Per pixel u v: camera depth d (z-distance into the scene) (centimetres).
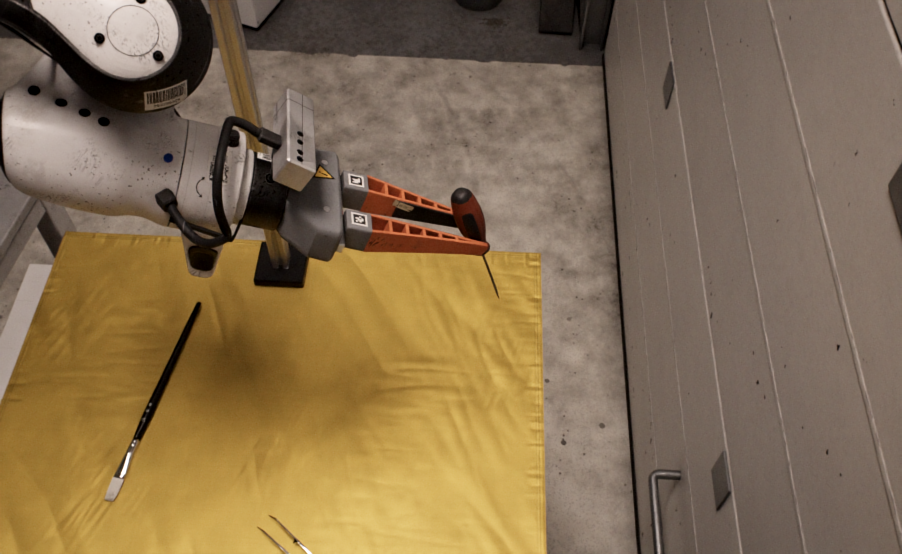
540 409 98.9
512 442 96.5
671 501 151.2
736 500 116.5
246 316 105.5
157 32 57.9
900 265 75.8
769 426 105.6
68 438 96.1
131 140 66.8
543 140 240.4
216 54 258.8
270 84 251.7
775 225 107.1
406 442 96.3
